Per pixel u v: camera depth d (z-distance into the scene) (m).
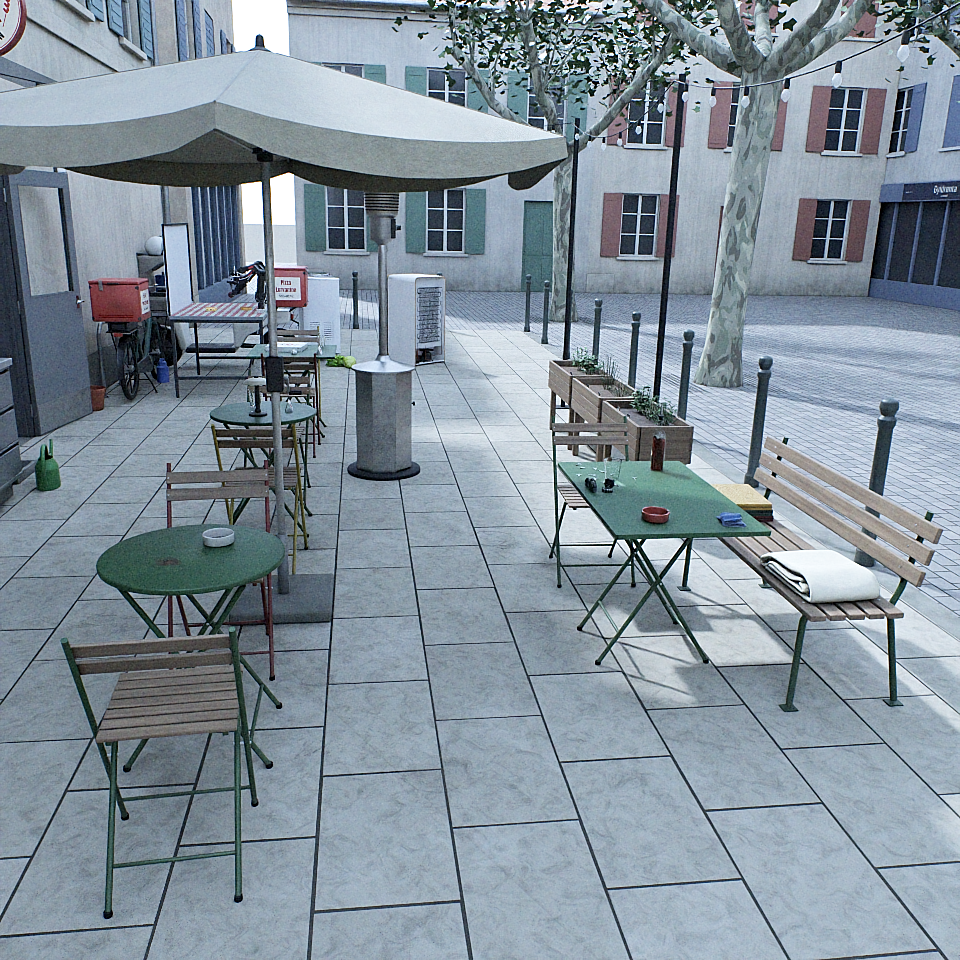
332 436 7.489
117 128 2.588
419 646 3.852
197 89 2.797
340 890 2.449
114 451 6.855
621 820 2.764
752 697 3.505
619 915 2.384
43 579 4.455
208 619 3.173
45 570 4.566
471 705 3.395
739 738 3.220
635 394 5.945
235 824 2.459
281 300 10.359
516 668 3.685
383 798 2.841
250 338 13.254
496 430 7.843
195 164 4.547
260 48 3.507
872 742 3.216
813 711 3.413
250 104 2.554
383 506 5.705
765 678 3.655
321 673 3.608
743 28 9.045
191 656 2.247
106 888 2.349
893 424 4.662
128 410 8.285
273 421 3.969
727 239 9.942
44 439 7.167
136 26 10.901
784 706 3.429
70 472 6.283
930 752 3.162
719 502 3.611
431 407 8.733
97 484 6.020
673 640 3.969
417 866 2.546
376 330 14.569
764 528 3.313
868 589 3.295
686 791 2.913
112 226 9.617
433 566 4.745
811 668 3.749
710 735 3.235
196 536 3.089
